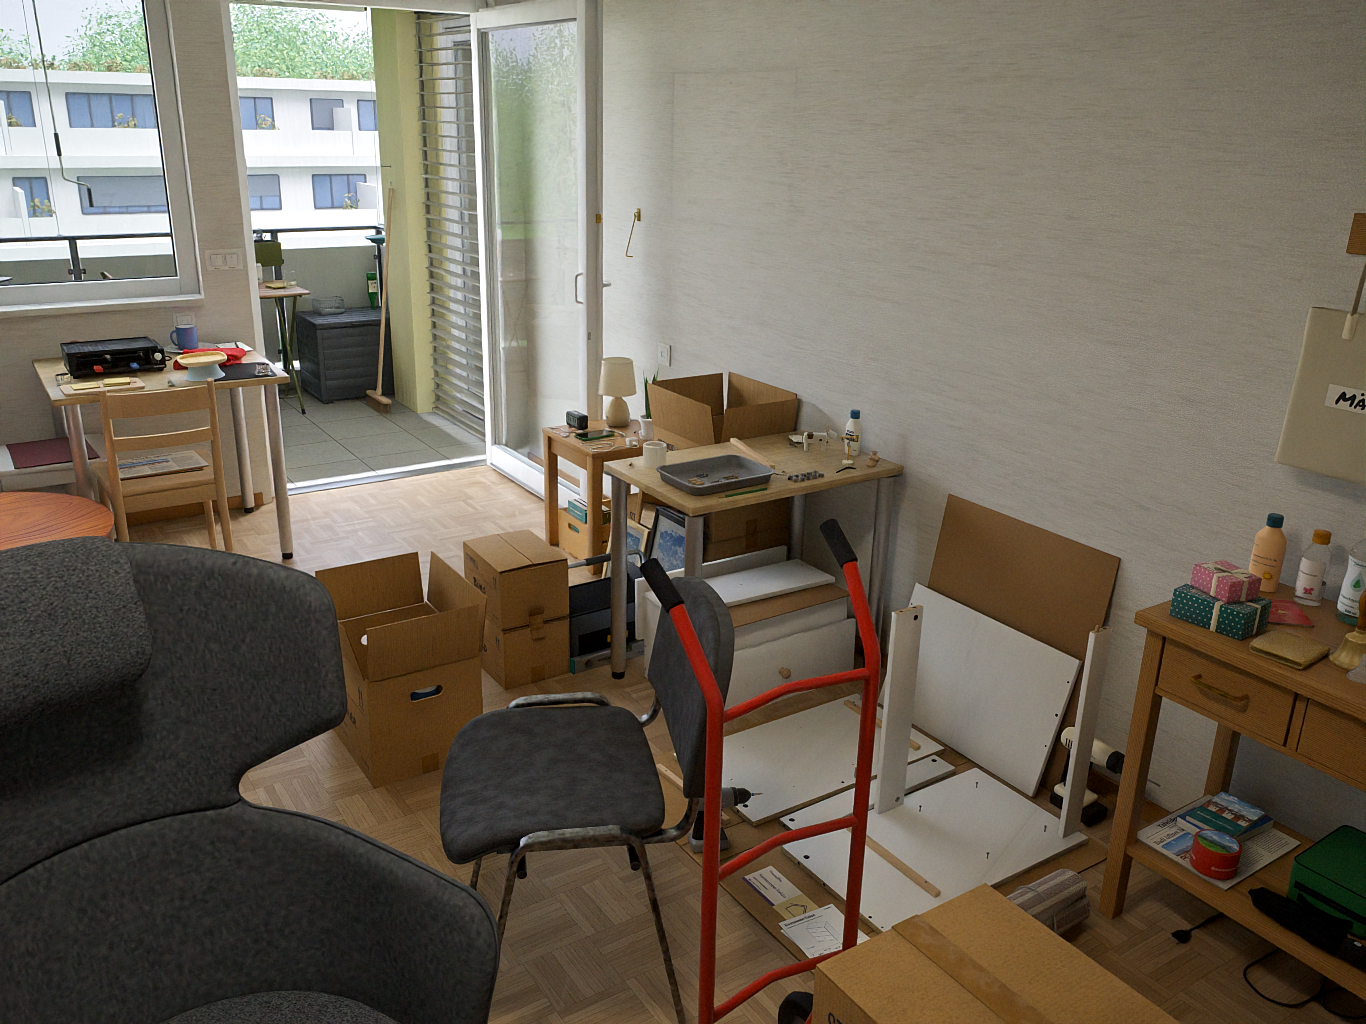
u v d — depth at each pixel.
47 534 3.579
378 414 6.669
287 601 1.722
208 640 1.738
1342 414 2.267
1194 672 2.289
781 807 2.930
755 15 3.737
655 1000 2.313
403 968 1.780
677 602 1.611
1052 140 2.849
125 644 1.635
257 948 1.815
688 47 4.079
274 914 1.816
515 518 5.022
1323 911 2.262
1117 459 2.844
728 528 3.866
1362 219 2.250
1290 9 2.317
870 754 1.803
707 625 2.142
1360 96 2.233
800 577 3.657
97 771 1.708
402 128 6.177
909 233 3.316
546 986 2.343
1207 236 2.547
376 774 2.999
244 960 1.810
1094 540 2.943
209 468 4.150
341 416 6.609
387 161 6.447
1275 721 2.159
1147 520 2.800
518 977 2.366
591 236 4.497
